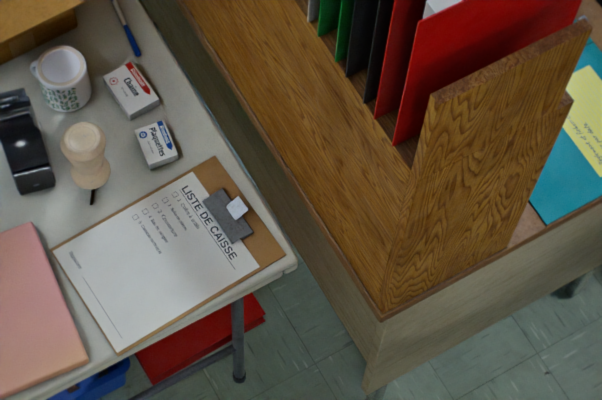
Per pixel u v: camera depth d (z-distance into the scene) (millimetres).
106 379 2643
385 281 1986
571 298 2915
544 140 1777
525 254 2343
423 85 1546
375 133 1706
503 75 1490
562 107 1700
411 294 2083
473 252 2070
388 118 1681
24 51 2279
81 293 2083
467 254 2061
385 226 1855
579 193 2201
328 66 1757
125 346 2046
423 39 1437
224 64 2283
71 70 2175
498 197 1888
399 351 2454
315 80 1839
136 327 2061
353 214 1977
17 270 2074
